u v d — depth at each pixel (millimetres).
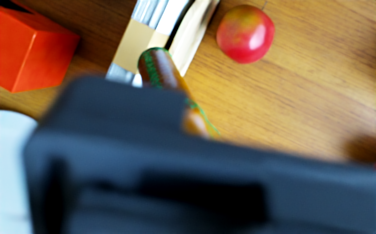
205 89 382
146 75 169
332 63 356
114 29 385
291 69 364
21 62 307
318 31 352
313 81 363
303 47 358
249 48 309
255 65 369
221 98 382
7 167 434
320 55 357
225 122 386
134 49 252
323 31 352
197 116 127
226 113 384
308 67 361
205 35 371
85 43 393
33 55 315
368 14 342
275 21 357
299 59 361
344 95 361
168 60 179
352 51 351
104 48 391
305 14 351
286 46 360
